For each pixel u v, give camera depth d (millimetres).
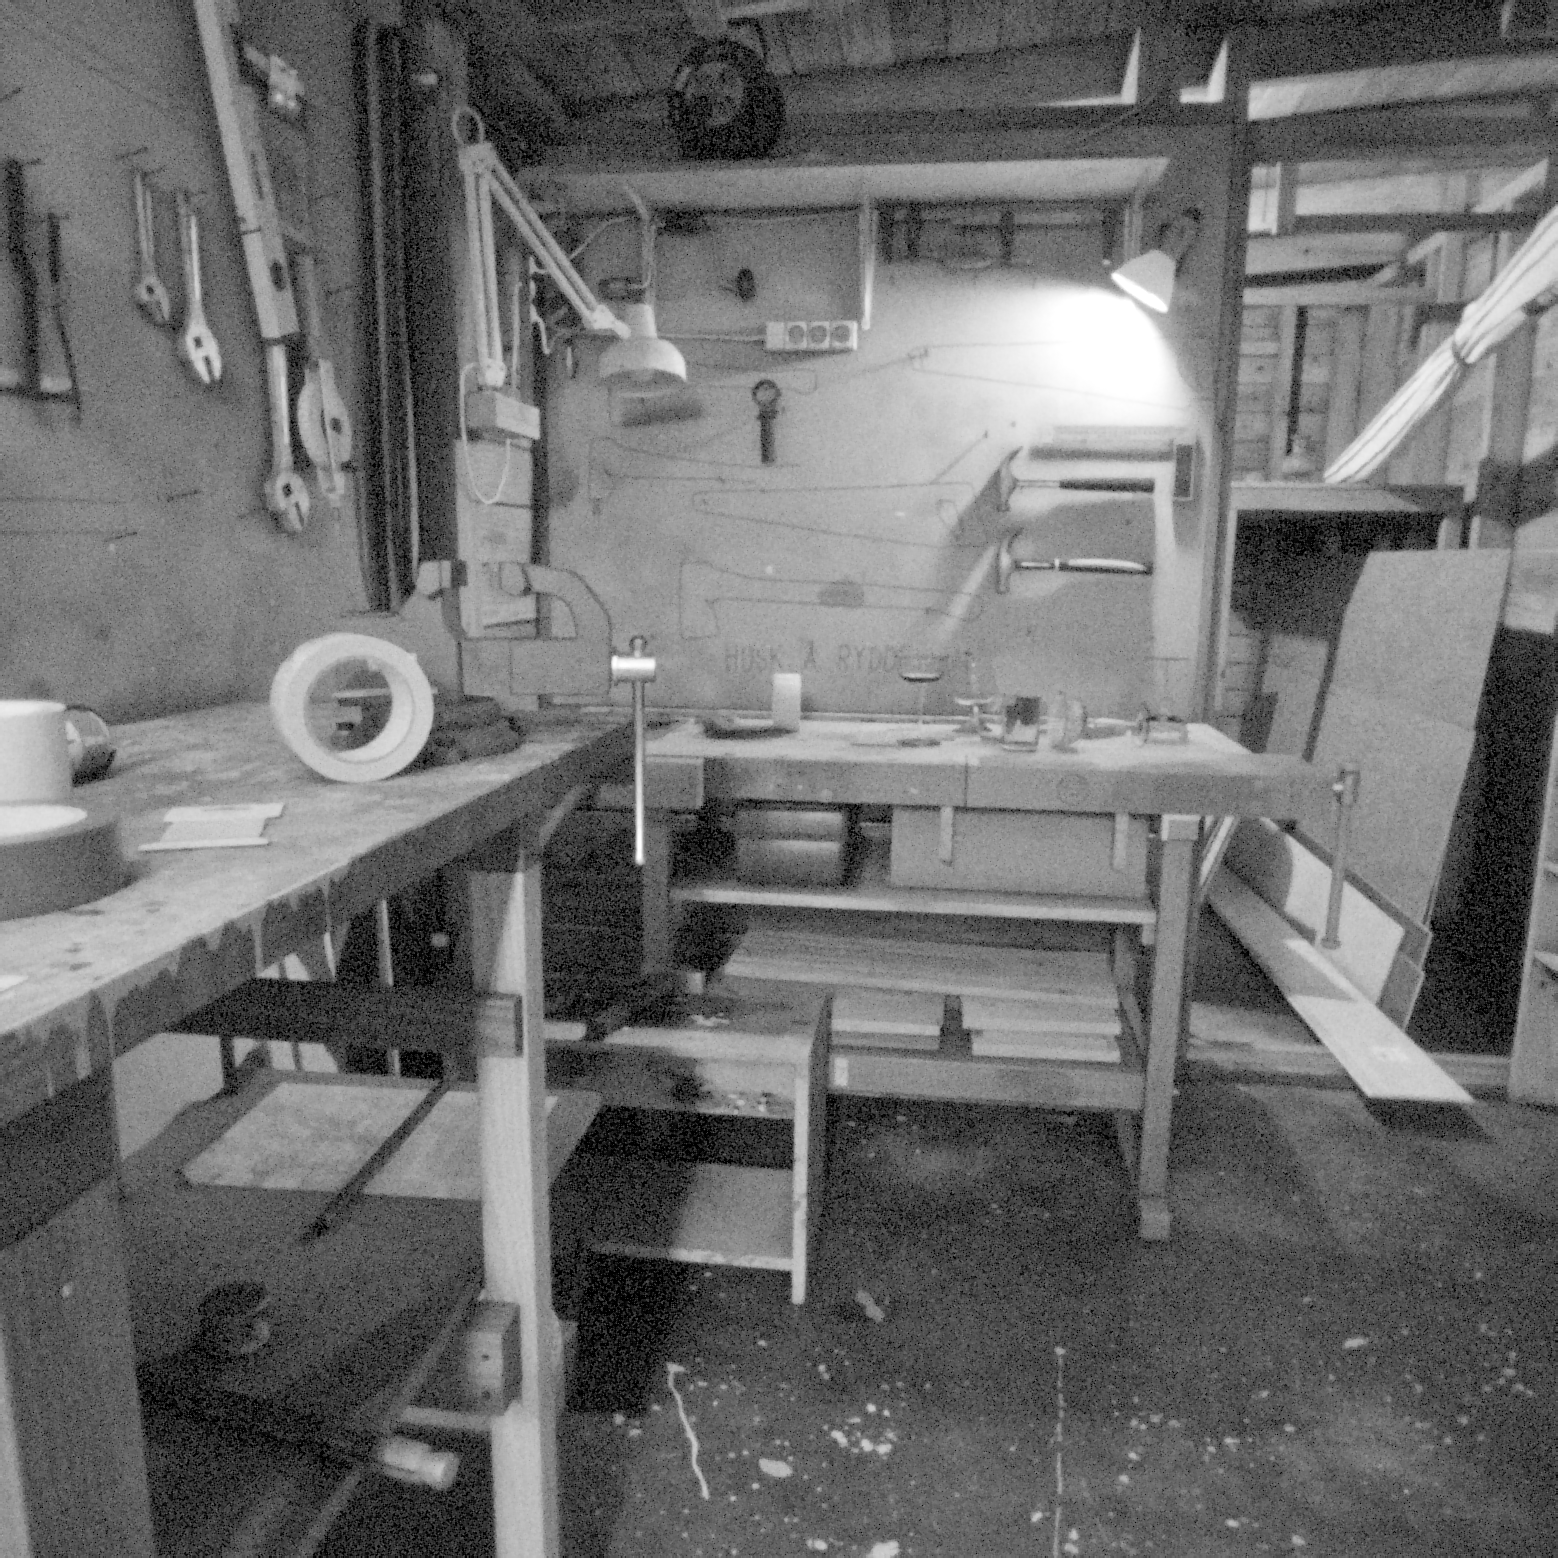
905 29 2535
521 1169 1037
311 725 1230
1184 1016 2735
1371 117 3171
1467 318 2873
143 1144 1390
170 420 1275
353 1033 1010
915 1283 1949
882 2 2405
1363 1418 1642
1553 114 3092
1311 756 4148
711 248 2573
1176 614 2577
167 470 1274
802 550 2660
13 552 1066
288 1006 1014
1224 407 2487
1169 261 2351
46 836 574
